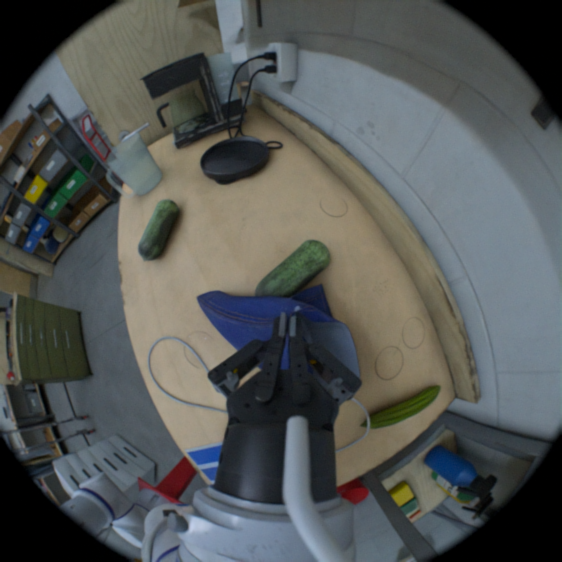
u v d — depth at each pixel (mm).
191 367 269
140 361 268
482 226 135
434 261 244
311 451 63
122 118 312
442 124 113
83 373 862
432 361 258
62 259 1384
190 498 652
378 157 259
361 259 320
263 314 214
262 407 105
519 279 91
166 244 338
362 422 234
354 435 227
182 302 302
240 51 894
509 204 81
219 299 255
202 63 211
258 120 474
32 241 769
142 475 542
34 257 926
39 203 769
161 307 300
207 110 491
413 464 206
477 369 180
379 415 219
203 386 260
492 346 147
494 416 108
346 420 238
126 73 167
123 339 1114
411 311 289
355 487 577
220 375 126
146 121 390
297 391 109
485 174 98
